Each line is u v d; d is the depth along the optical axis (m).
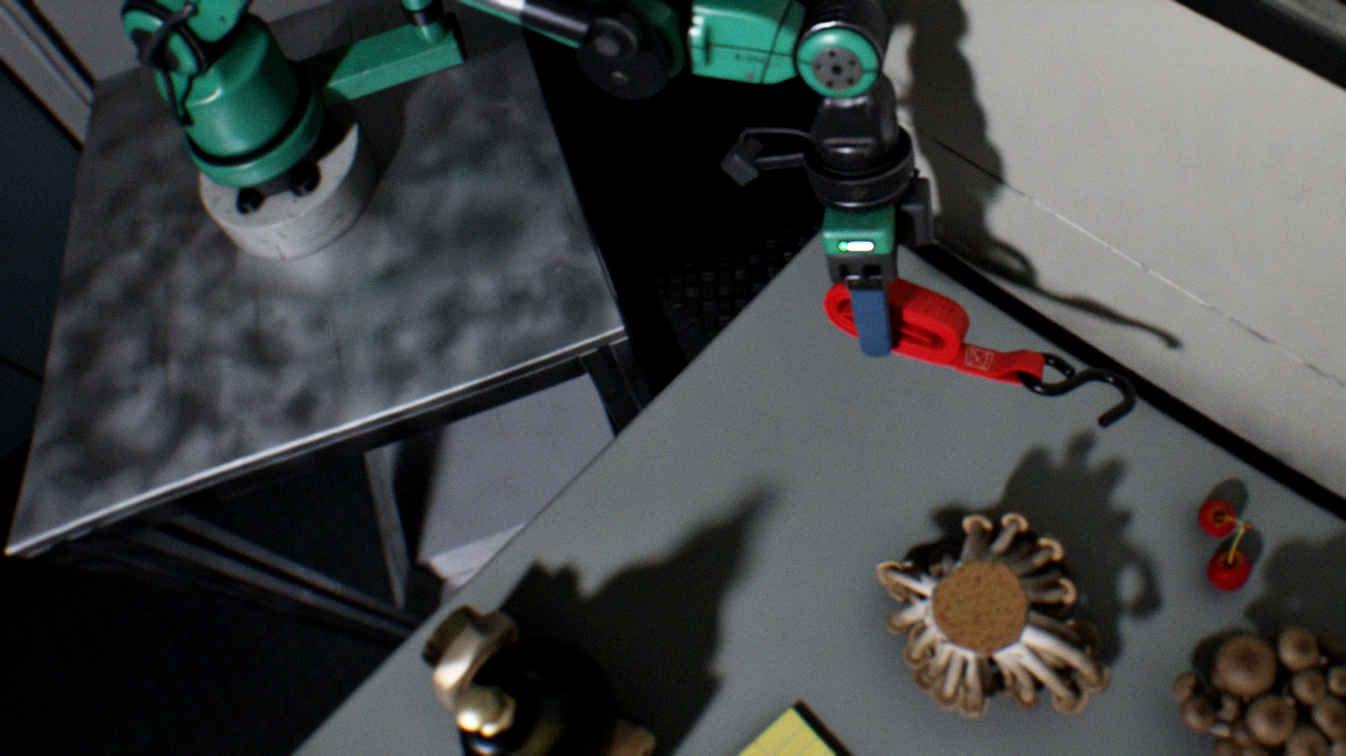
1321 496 0.544
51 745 0.905
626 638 0.443
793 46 0.415
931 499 0.515
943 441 0.544
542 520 0.489
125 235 0.597
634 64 0.401
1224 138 0.433
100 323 0.542
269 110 0.551
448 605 0.444
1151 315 0.553
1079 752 0.405
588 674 0.366
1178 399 0.587
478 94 0.732
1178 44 0.420
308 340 0.557
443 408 0.558
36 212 0.968
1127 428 0.551
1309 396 0.496
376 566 1.094
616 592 0.462
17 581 1.020
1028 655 0.386
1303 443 0.525
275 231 0.575
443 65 0.662
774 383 0.568
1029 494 0.518
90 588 1.020
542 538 0.481
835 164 0.442
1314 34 0.363
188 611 1.013
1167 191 0.481
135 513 0.471
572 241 0.636
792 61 0.420
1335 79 0.368
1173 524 0.502
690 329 1.429
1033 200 0.566
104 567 0.491
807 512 0.507
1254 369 0.516
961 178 0.603
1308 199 0.417
